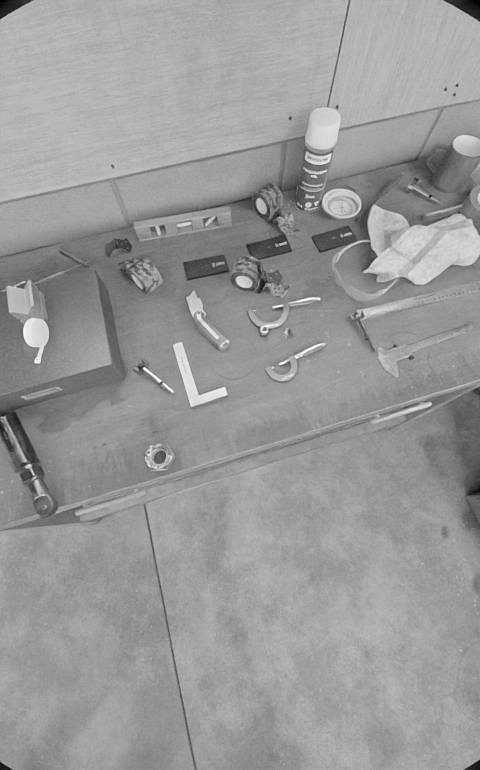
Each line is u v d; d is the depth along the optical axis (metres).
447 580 1.314
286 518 1.399
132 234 0.807
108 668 1.228
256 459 1.289
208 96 0.621
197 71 0.581
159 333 0.712
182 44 0.542
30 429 0.642
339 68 0.641
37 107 0.562
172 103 0.614
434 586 1.307
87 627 1.272
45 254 0.789
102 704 1.191
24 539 1.382
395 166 0.879
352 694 1.194
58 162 0.649
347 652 1.237
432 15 0.593
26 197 0.694
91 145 0.638
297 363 0.684
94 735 1.160
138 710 1.184
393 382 0.667
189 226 0.808
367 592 1.303
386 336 0.704
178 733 1.161
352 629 1.261
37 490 0.570
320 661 1.228
